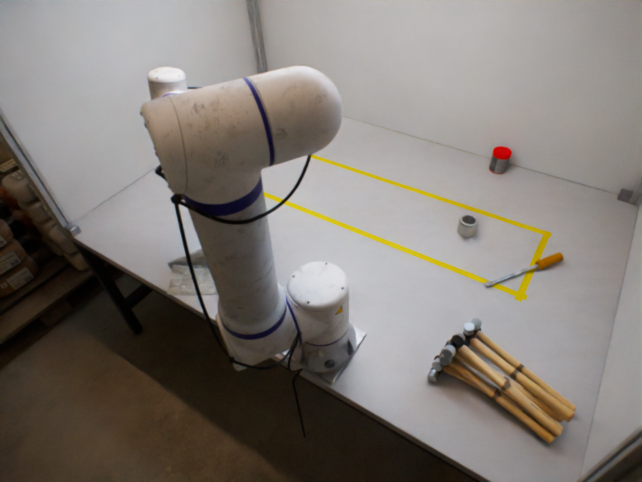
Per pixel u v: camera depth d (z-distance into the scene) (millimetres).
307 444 1814
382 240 1617
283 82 612
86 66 1574
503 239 1599
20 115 1449
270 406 1935
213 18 1976
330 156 2017
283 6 2055
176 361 2110
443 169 1915
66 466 1785
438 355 1225
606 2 1394
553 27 1516
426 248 1581
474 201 1756
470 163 1940
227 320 970
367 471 1732
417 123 2056
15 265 2201
